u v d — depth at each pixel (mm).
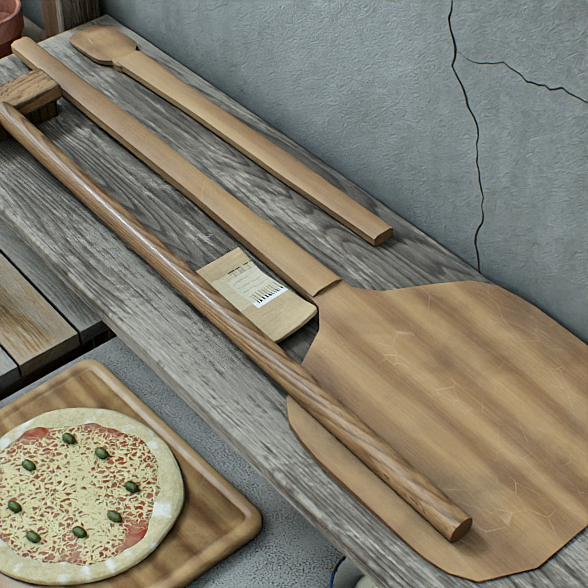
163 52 1471
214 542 1523
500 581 909
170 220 1232
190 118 1364
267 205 1247
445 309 1111
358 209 1218
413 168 1183
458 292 1127
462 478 975
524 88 1003
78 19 1523
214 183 1242
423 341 1083
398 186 1217
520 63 993
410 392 1040
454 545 930
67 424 1651
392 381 1049
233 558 1527
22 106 1325
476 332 1090
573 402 1030
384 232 1194
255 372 1076
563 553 926
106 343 1813
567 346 1076
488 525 942
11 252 1985
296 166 1271
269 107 1344
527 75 993
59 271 1191
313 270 1142
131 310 1136
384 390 1042
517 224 1094
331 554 1530
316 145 1303
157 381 1755
